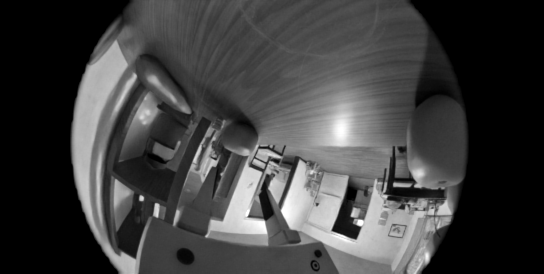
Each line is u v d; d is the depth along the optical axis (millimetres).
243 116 172
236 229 2342
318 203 3685
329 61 52
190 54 75
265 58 67
